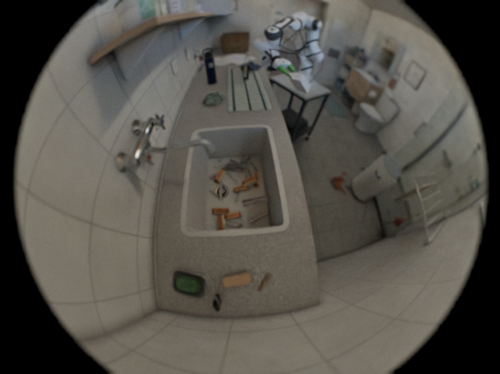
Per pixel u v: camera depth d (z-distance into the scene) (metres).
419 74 0.606
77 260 0.115
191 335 0.223
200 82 0.935
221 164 0.876
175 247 0.457
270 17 1.353
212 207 0.762
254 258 0.455
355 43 1.508
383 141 1.889
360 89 1.778
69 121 0.113
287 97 2.292
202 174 0.763
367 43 1.293
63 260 0.074
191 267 0.431
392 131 1.621
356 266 0.683
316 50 0.763
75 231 0.135
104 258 0.205
